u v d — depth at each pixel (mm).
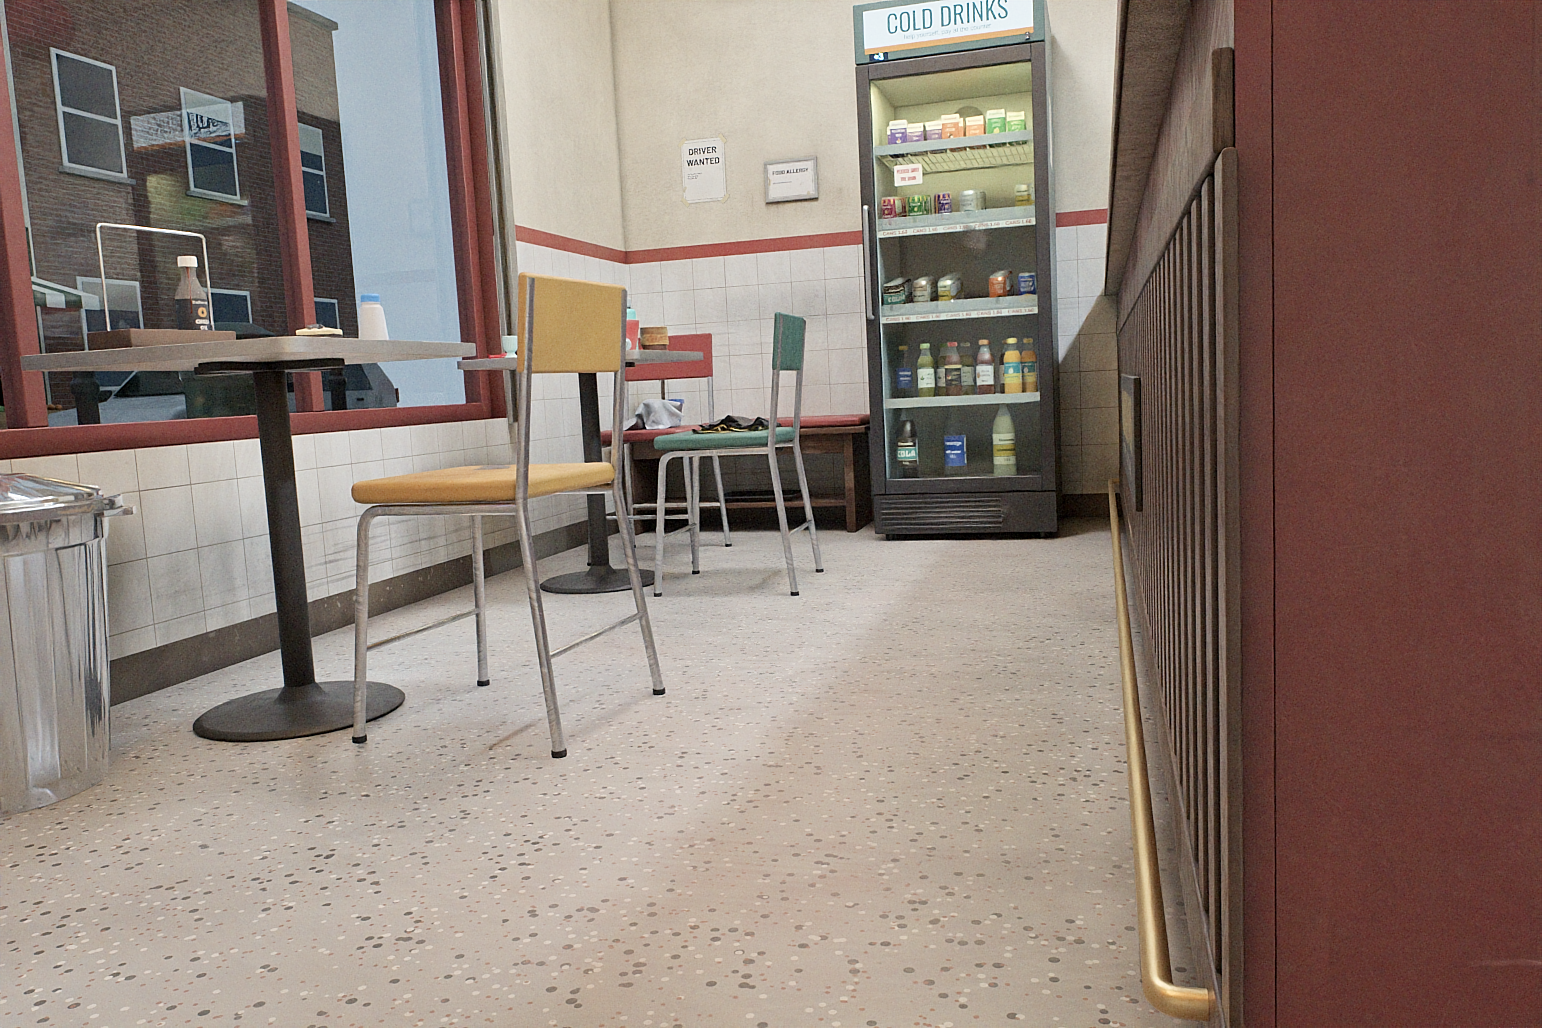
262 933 1364
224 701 2470
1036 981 1167
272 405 2258
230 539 2822
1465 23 622
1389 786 678
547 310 1978
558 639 2923
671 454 3417
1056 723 2015
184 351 1963
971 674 2374
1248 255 665
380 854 1585
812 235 4967
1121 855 1457
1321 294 657
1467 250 634
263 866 1564
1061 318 4720
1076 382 4734
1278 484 675
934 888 1391
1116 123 1369
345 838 1650
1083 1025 1084
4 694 1789
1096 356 4700
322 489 3158
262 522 2930
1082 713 2066
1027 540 4215
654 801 1735
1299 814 694
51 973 1292
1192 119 797
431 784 1864
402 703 2378
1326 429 665
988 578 3475
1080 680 2285
